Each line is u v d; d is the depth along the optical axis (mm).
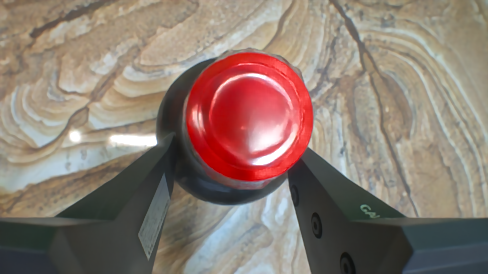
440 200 324
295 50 309
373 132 316
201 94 76
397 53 322
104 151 285
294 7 310
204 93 77
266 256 300
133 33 291
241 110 78
